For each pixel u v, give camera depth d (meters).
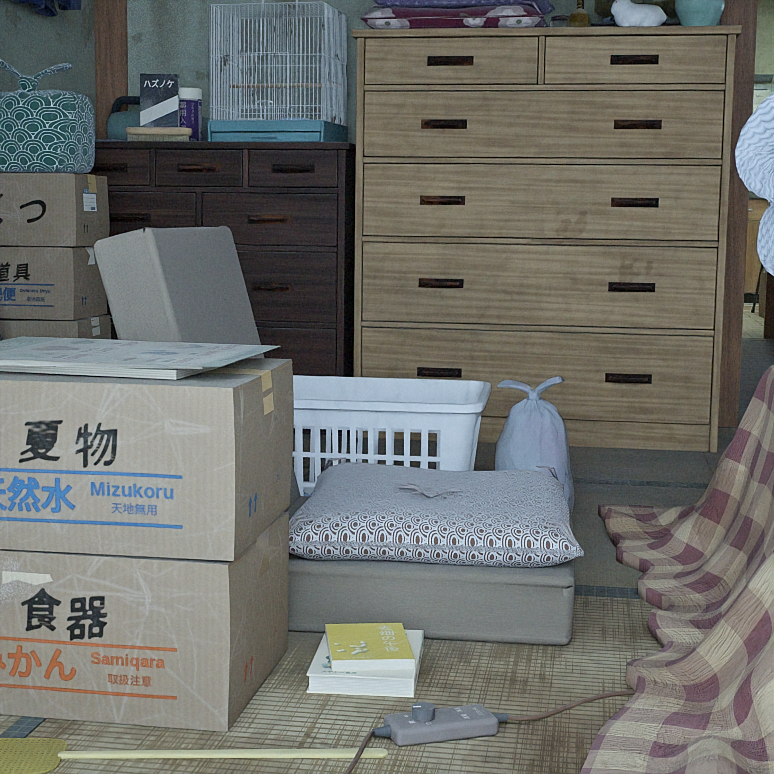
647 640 1.854
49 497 1.497
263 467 1.586
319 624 1.858
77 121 3.037
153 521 1.482
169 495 1.476
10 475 1.501
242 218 3.513
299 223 3.490
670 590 2.020
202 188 3.521
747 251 9.516
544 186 3.354
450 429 2.350
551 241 3.368
